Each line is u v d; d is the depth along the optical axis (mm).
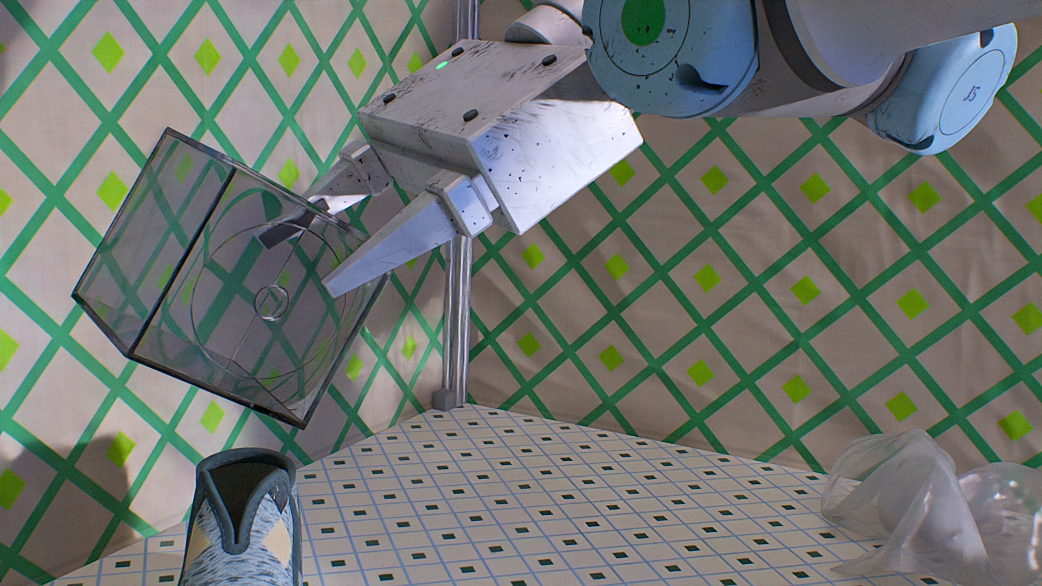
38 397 697
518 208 413
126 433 766
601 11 366
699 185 995
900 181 914
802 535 847
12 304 672
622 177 1029
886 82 416
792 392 984
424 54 1033
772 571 782
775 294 978
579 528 843
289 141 879
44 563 718
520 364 1112
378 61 970
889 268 928
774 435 998
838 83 349
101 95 711
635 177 1023
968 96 431
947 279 908
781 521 872
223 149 815
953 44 409
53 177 686
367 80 960
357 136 957
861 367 952
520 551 798
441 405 1116
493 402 1133
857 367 953
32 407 694
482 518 854
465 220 404
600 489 924
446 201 401
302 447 943
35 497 705
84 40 694
